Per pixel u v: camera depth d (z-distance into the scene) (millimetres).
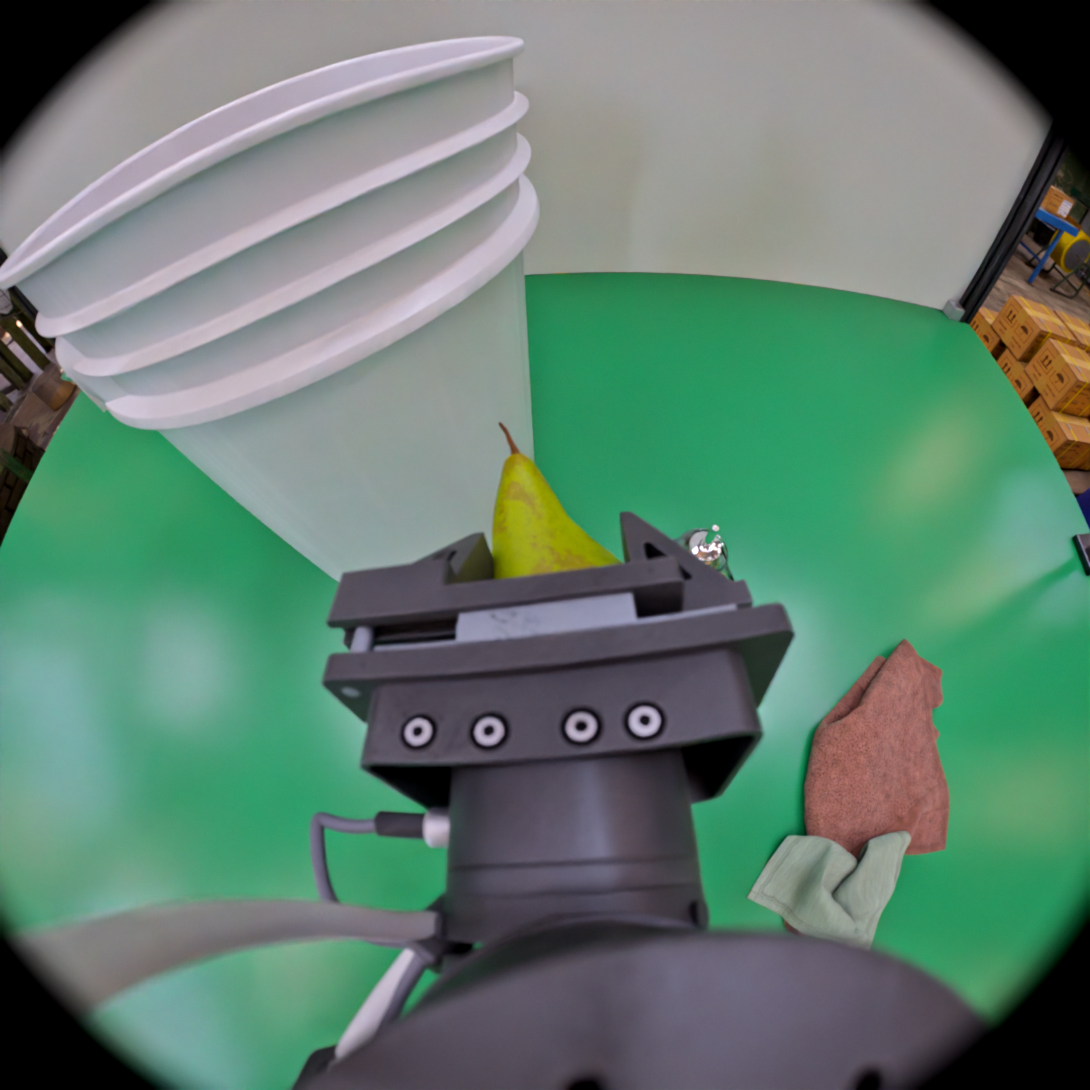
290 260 130
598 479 459
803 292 605
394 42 324
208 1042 211
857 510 424
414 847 314
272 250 123
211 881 293
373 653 98
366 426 215
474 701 91
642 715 82
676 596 103
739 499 439
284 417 188
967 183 383
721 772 108
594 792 77
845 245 538
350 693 100
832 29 267
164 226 96
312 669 387
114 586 442
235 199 102
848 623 371
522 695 90
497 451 316
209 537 463
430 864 307
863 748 294
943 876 252
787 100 365
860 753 293
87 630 416
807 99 357
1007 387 507
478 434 282
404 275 164
